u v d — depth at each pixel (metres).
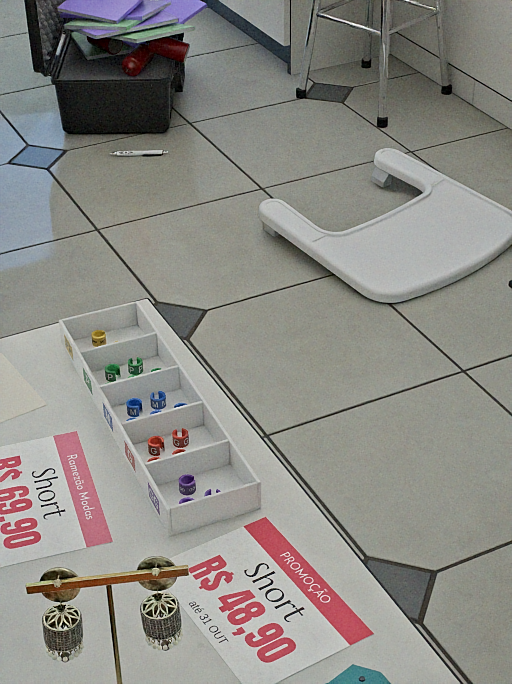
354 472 2.044
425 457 2.073
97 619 0.931
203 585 0.957
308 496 1.041
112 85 3.023
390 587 1.832
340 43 3.424
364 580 0.960
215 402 1.148
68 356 1.211
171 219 2.750
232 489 1.005
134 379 1.132
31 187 2.884
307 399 2.207
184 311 2.446
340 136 3.083
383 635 0.914
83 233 2.707
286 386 2.240
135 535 1.005
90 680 0.884
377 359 2.304
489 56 3.106
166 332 1.243
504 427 2.135
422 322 2.402
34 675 0.888
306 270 2.566
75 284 2.534
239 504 1.016
